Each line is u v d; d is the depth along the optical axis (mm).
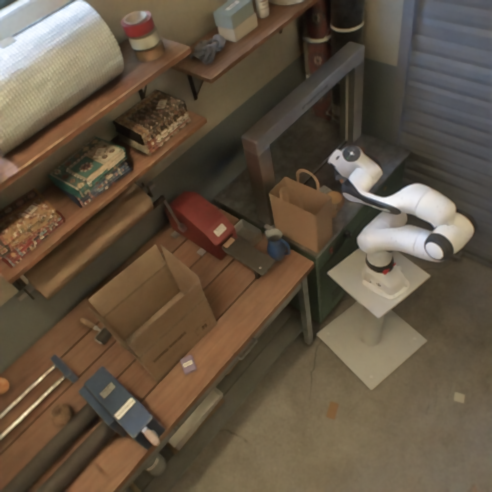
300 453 2385
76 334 2117
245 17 1942
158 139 1819
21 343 2079
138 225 2298
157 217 2376
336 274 2219
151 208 2031
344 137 2580
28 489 1730
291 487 2297
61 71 1361
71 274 1851
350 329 2739
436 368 2525
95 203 1708
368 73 2587
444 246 1559
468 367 2498
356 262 2240
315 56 2553
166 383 1891
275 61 2518
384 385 2519
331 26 2340
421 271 2146
